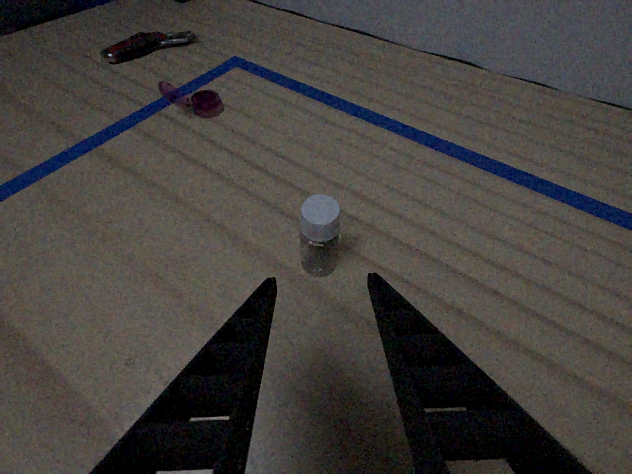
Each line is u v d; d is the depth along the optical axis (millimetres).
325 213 188
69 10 1331
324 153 342
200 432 71
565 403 197
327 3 537
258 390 97
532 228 282
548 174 325
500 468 177
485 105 403
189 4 609
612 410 195
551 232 279
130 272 250
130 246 266
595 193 309
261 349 104
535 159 340
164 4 607
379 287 137
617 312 234
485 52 450
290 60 474
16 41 500
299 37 524
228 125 372
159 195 302
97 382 202
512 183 317
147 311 231
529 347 218
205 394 87
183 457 76
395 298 123
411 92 421
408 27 484
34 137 353
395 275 251
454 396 88
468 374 84
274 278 141
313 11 563
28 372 205
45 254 260
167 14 577
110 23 548
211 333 221
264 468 176
